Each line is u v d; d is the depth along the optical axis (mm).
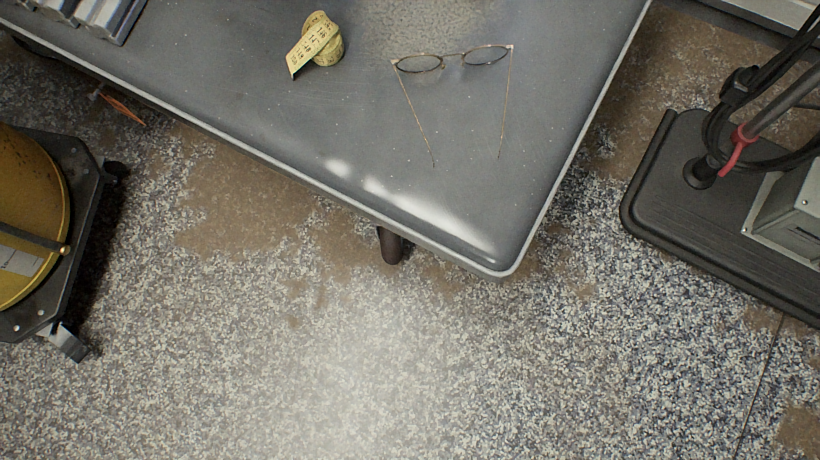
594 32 770
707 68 1323
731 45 1334
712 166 1131
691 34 1341
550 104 751
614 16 775
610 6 777
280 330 1215
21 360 1208
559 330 1209
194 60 767
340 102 753
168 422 1180
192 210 1269
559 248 1244
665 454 1158
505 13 776
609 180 1273
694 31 1342
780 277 1164
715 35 1340
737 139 1019
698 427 1167
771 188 1194
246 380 1196
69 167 1172
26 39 839
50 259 1102
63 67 1341
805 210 1014
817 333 1202
